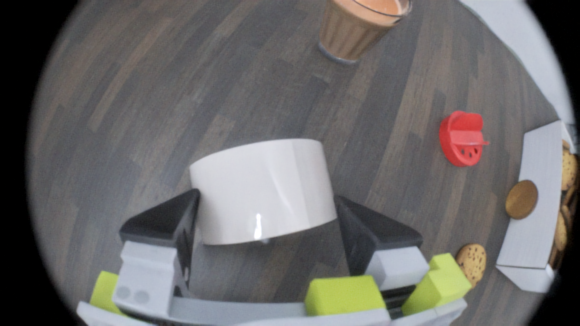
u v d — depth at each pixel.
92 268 0.171
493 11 0.323
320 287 0.074
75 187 0.182
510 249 0.242
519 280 0.237
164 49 0.225
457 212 0.254
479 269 0.236
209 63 0.232
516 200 0.253
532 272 0.187
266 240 0.213
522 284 0.242
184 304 0.070
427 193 0.249
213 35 0.238
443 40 0.304
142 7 0.229
